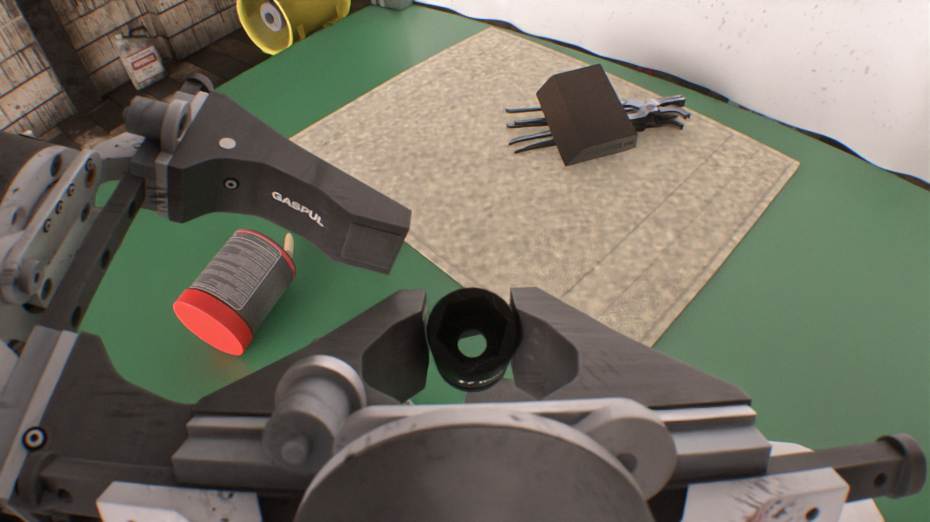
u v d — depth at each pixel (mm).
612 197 578
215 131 165
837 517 81
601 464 66
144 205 162
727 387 102
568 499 54
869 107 569
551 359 141
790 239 525
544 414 76
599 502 56
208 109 170
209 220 609
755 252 518
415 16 931
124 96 2420
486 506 51
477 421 67
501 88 738
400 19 928
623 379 108
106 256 139
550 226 555
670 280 498
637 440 72
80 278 126
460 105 716
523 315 151
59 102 2278
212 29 2659
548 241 542
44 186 119
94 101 2377
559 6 788
